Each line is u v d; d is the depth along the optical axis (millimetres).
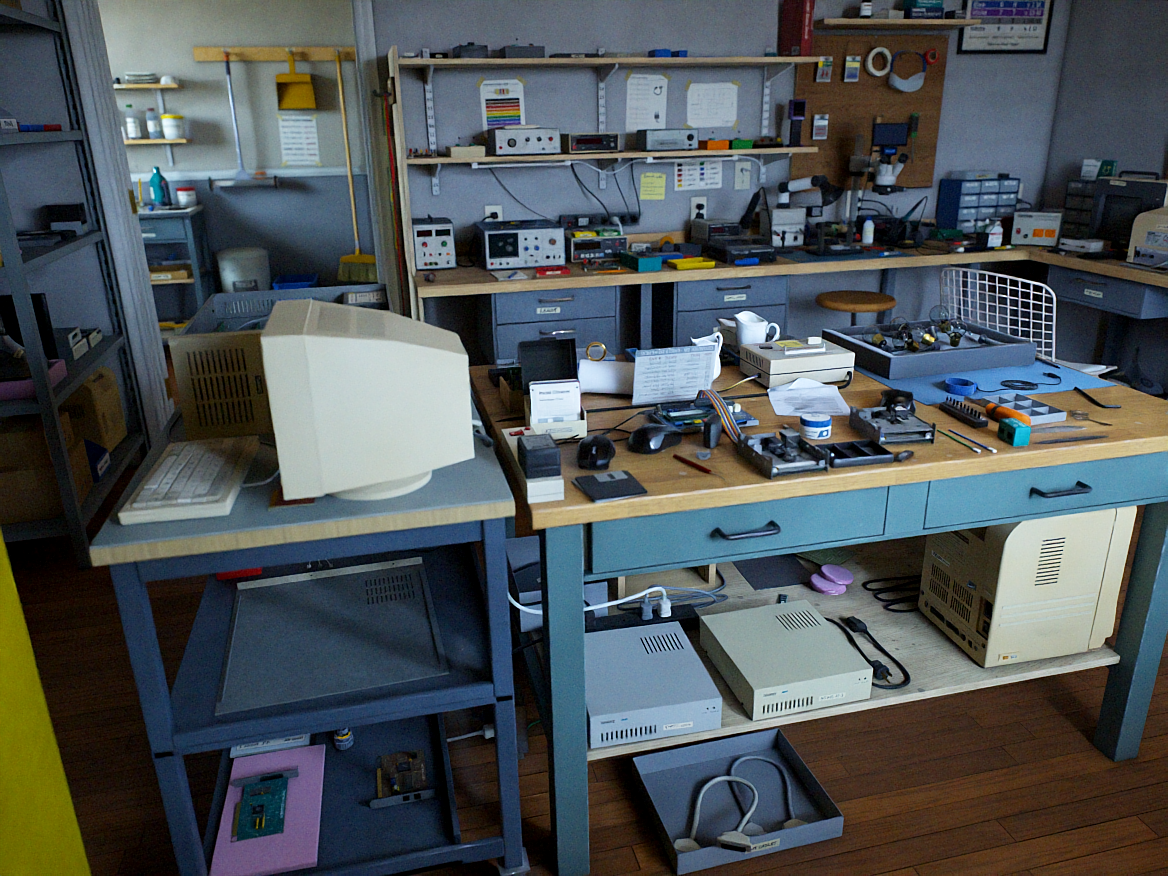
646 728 1593
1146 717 2004
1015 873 1602
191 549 1171
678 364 1758
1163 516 1686
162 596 2601
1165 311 3091
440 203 3567
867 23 3510
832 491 1429
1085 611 1780
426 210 3562
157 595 2607
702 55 3622
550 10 3427
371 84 3351
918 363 1918
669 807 1766
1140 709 1832
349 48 5269
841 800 1780
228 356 1484
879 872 1610
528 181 3621
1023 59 3965
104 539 1159
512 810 1461
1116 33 3718
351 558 1822
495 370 2007
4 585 989
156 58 5066
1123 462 1597
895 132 3395
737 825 1718
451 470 1364
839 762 1884
